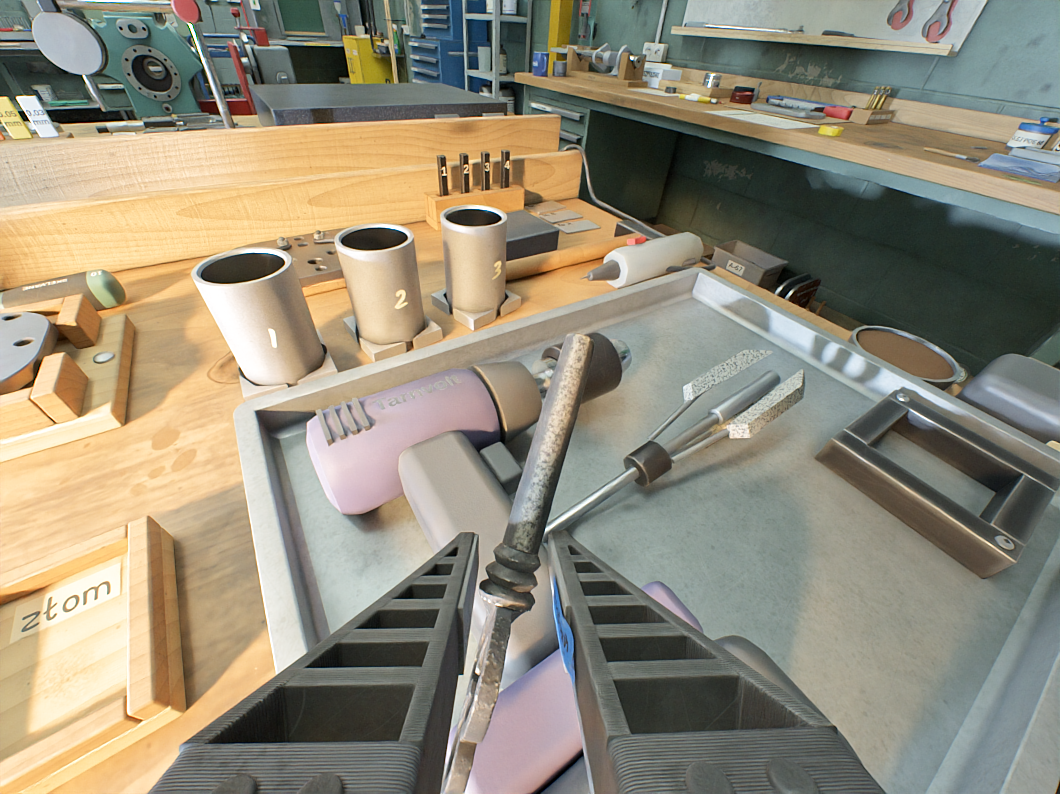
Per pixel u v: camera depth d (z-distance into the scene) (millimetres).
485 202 561
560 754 108
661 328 391
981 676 184
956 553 225
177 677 166
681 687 54
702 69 2006
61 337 309
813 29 1583
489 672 81
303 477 244
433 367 307
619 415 299
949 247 1482
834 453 265
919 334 1641
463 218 372
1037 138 1106
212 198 431
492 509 176
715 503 247
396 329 331
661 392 321
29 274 388
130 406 284
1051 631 185
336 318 380
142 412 281
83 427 256
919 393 305
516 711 115
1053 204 811
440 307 399
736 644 127
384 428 202
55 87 4521
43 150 388
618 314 396
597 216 629
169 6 440
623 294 383
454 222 368
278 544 186
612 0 2285
